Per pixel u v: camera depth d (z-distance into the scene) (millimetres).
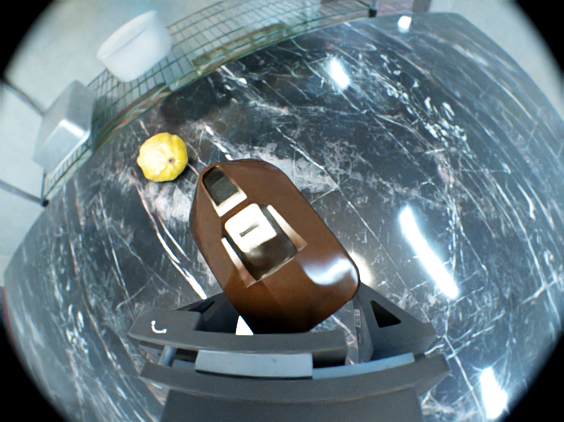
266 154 276
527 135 240
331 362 63
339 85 301
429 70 301
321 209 247
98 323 228
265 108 300
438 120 267
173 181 281
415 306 201
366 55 321
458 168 241
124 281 245
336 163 262
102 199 291
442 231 221
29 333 224
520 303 167
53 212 306
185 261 246
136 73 471
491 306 180
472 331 176
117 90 741
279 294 98
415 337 73
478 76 292
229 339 65
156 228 263
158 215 268
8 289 269
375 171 253
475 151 245
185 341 64
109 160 315
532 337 140
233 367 57
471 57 312
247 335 66
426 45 326
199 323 74
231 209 100
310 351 58
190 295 232
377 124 273
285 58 334
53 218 301
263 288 98
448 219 224
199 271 240
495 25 799
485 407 124
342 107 287
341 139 272
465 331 178
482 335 170
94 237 272
